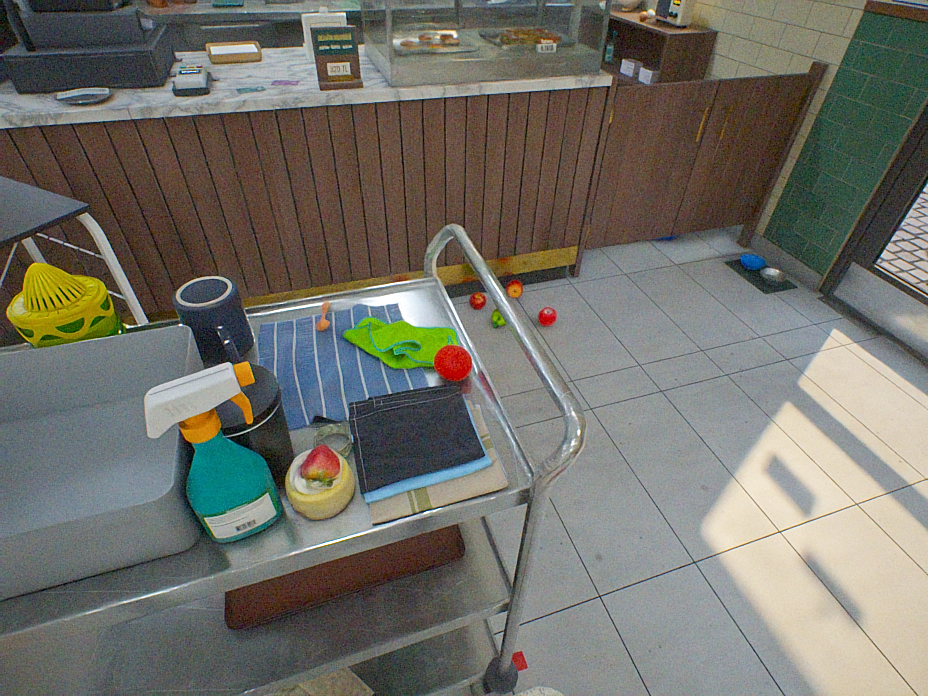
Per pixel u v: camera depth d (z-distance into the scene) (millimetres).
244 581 552
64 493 610
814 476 1656
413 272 2152
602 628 1292
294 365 780
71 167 1526
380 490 615
